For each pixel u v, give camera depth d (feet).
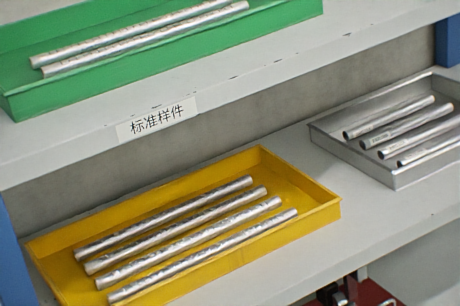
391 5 3.375
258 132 4.852
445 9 3.395
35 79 3.200
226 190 4.234
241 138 4.800
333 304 4.860
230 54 3.167
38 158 2.669
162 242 3.979
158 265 3.815
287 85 4.831
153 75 3.089
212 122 4.642
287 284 3.565
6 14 3.788
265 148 4.437
